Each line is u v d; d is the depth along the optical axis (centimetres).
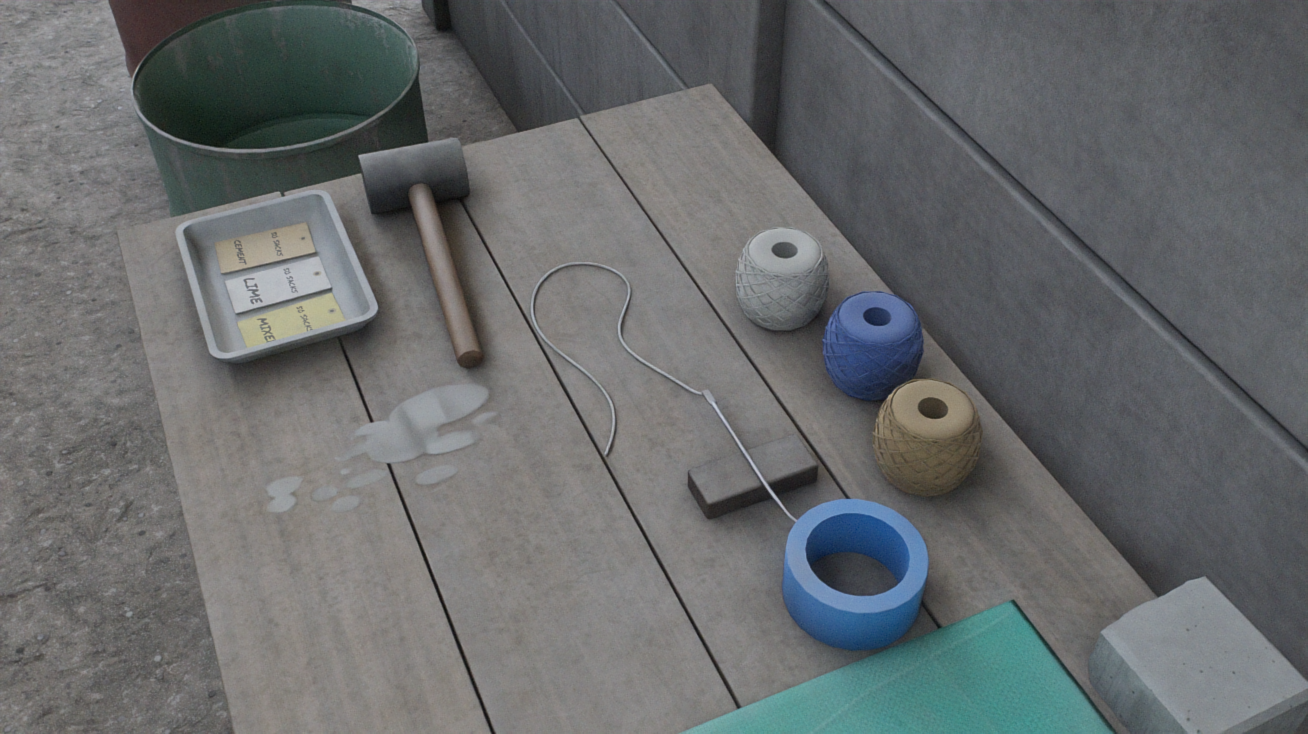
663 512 104.1
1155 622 89.4
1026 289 119.5
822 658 94.4
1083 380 115.4
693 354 117.1
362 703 92.0
